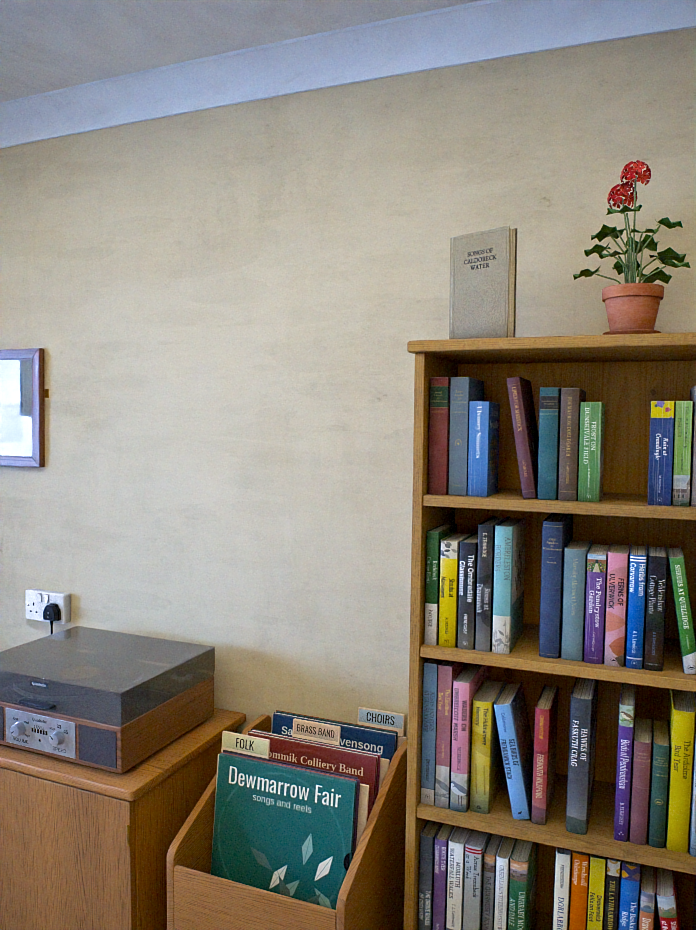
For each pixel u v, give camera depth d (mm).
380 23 1597
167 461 1954
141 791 1493
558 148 1549
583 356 1406
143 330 1968
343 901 1324
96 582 2061
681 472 1245
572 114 1535
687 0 1415
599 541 1522
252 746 1574
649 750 1284
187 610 1948
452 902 1420
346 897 1327
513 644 1400
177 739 1719
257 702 1878
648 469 1335
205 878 1431
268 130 1806
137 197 1961
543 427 1329
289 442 1815
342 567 1774
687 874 1478
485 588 1372
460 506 1367
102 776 1528
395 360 1704
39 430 2093
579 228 1539
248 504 1866
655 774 1281
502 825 1360
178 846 1475
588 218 1532
